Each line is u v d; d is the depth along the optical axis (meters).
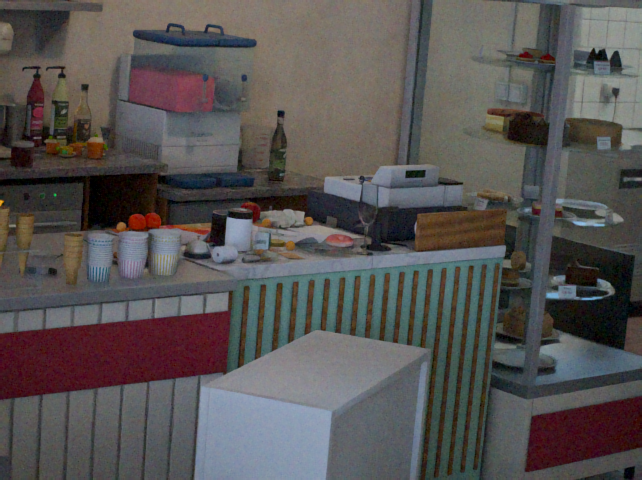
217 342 5.052
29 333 4.633
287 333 5.362
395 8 8.549
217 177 7.373
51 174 6.707
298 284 5.343
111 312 4.800
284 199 7.545
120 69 7.494
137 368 4.886
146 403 4.951
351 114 8.500
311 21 8.227
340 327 5.488
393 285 5.610
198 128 7.390
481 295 5.872
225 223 5.480
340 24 8.344
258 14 8.019
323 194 6.005
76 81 7.462
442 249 5.728
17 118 7.108
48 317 4.670
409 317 5.684
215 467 4.411
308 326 5.402
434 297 5.740
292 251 5.484
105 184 7.379
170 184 7.288
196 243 5.256
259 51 8.065
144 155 7.391
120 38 7.563
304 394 4.398
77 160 6.951
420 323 5.722
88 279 4.833
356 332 5.546
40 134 7.207
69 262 4.737
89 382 4.789
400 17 8.581
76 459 4.819
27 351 4.639
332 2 8.286
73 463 4.815
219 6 7.868
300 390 4.432
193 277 4.986
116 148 7.548
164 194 7.176
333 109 8.421
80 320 4.739
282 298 5.322
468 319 5.865
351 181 5.955
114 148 7.560
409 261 5.624
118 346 4.829
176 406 5.010
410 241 5.823
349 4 8.356
